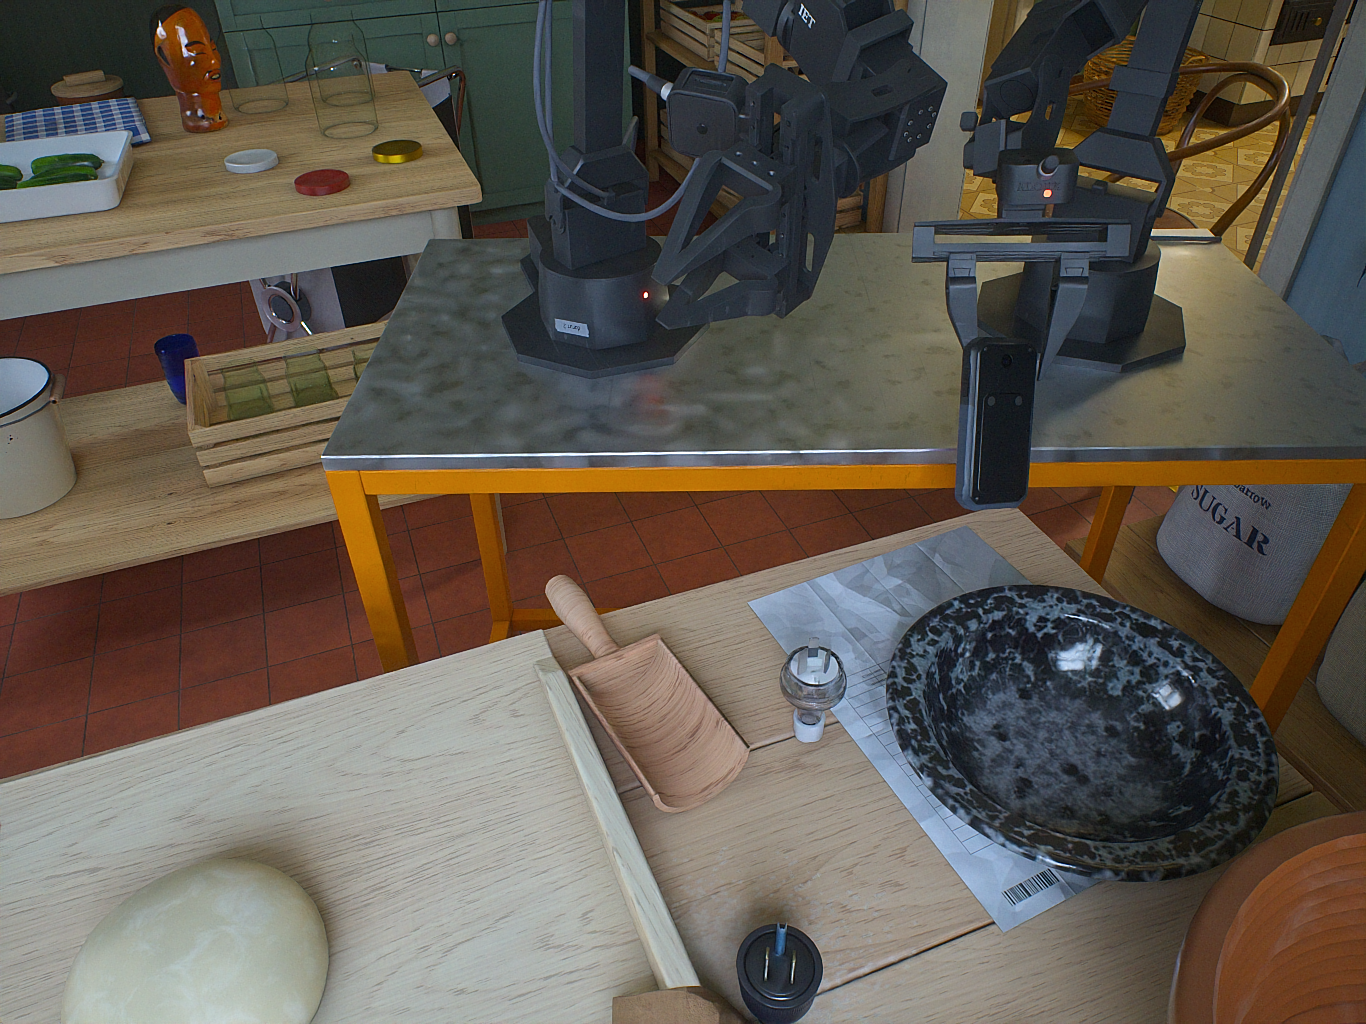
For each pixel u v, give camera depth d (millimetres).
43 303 1452
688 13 3127
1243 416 888
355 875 564
